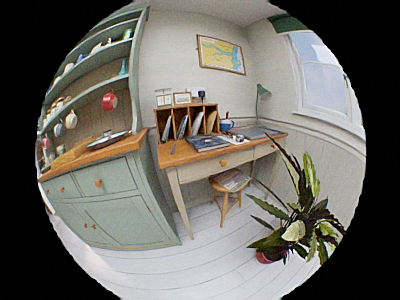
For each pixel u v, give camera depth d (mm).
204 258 511
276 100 721
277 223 660
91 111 394
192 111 695
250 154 558
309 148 521
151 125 654
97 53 155
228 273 360
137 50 322
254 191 1141
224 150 444
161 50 467
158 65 515
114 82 313
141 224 419
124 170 308
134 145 282
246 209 922
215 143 458
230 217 867
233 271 368
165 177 814
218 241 648
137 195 359
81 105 313
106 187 290
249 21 362
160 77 558
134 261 391
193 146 460
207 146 429
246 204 983
